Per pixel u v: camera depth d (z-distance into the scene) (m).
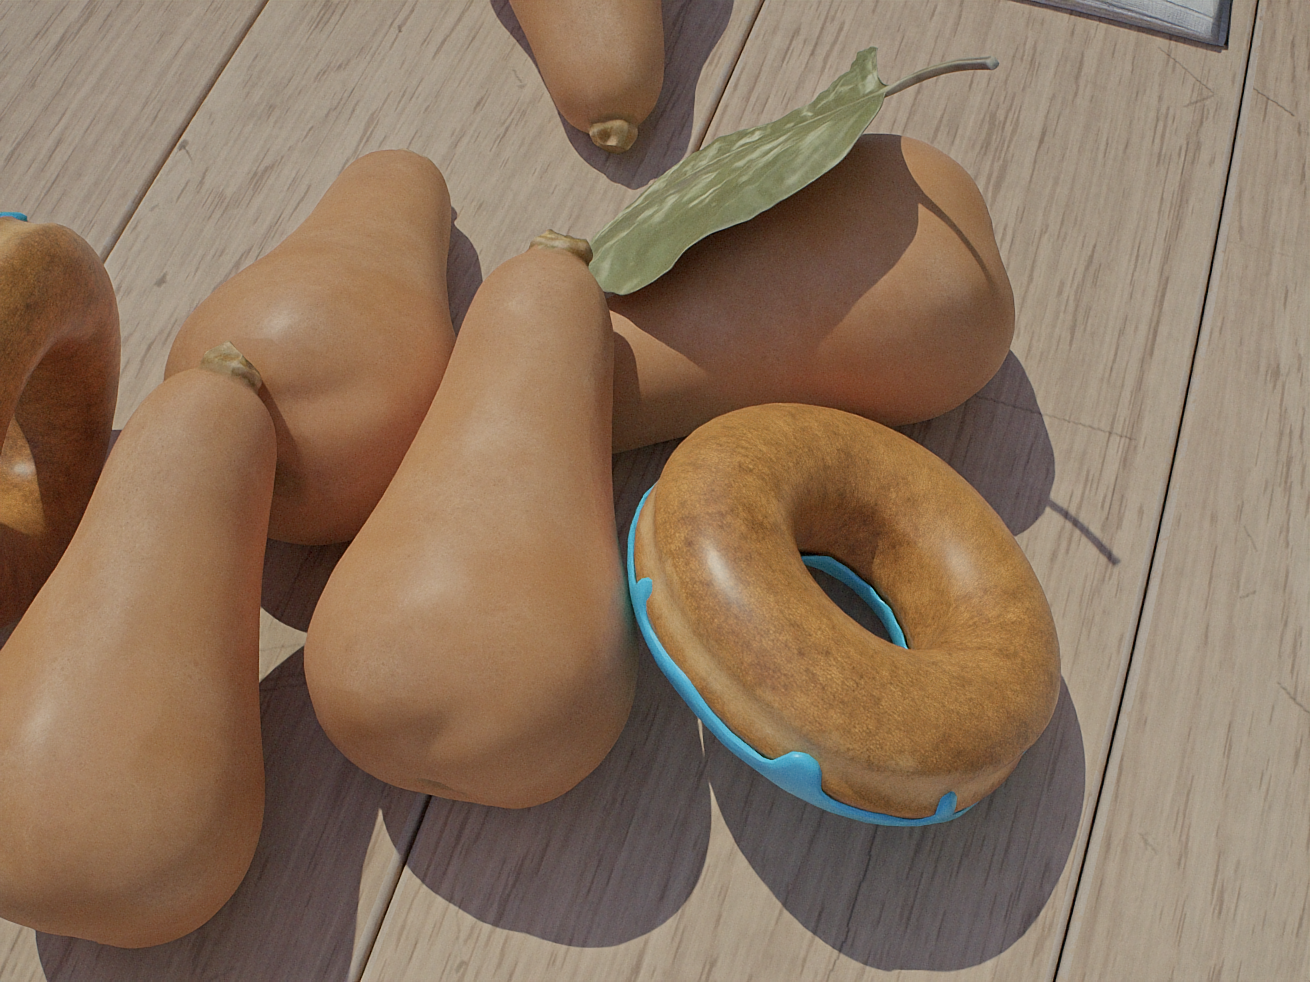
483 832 0.396
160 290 0.454
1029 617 0.378
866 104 0.365
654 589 0.357
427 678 0.342
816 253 0.384
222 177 0.469
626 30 0.447
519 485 0.353
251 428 0.354
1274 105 0.483
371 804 0.398
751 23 0.494
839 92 0.387
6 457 0.398
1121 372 0.444
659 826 0.397
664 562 0.352
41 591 0.348
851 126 0.363
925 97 0.480
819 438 0.378
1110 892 0.391
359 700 0.347
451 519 0.349
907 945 0.387
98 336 0.387
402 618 0.342
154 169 0.471
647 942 0.387
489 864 0.393
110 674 0.336
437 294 0.403
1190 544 0.425
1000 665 0.365
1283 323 0.452
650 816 0.398
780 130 0.394
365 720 0.350
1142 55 0.489
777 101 0.479
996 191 0.467
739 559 0.346
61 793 0.328
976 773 0.356
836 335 0.388
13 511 0.391
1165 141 0.476
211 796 0.344
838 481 0.380
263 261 0.385
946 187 0.386
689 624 0.348
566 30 0.449
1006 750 0.361
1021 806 0.399
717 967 0.385
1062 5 0.495
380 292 0.380
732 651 0.343
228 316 0.373
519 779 0.356
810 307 0.387
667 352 0.400
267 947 0.386
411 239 0.409
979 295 0.387
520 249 0.458
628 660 0.362
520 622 0.343
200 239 0.460
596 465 0.367
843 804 0.353
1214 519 0.428
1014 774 0.402
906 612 0.392
